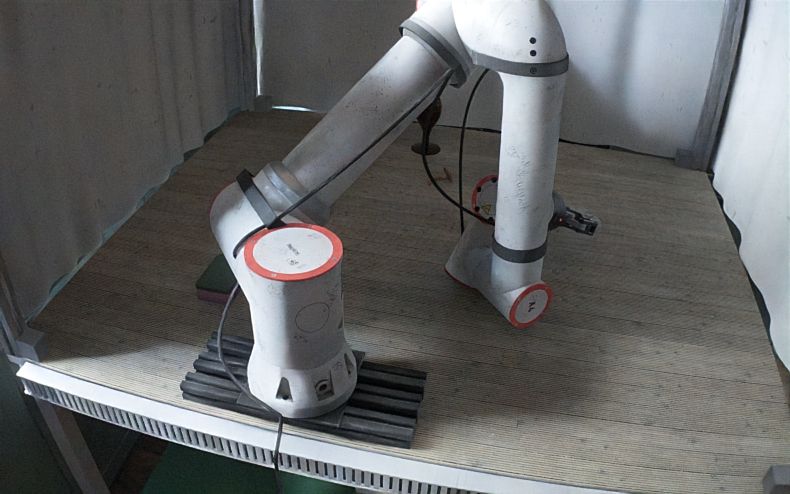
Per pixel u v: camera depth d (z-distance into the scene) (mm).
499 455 810
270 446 814
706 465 785
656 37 1420
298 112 1713
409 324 1020
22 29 847
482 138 1607
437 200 1344
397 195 1356
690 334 1010
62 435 1030
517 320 961
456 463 799
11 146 896
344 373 822
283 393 808
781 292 1015
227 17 1580
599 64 1487
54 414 995
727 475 768
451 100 1625
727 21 1298
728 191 1352
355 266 1144
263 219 790
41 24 901
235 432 830
